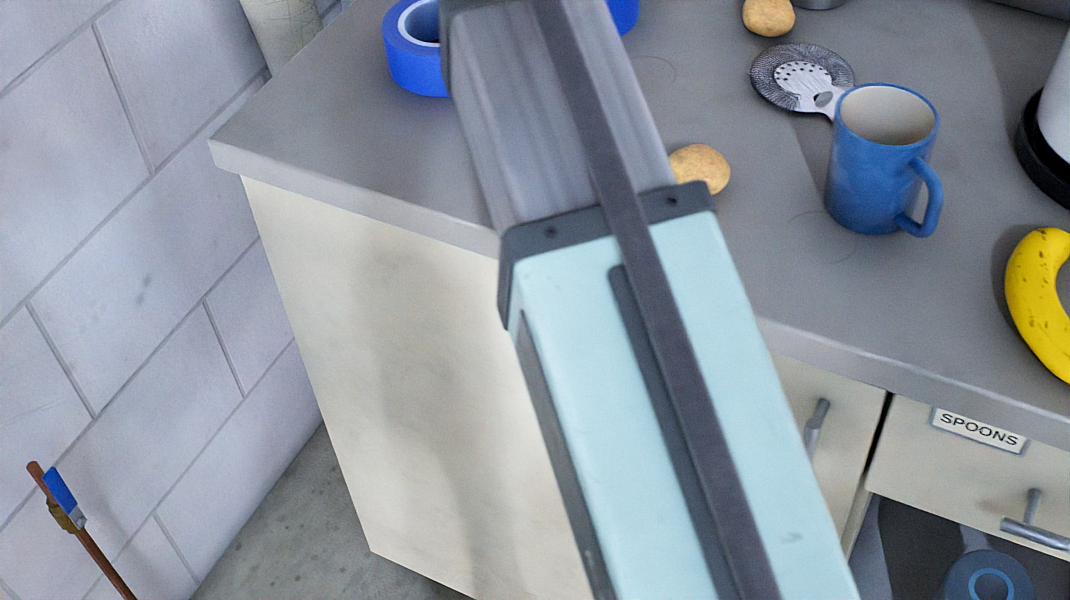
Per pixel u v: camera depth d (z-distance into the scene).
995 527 0.859
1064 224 0.836
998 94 0.951
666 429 0.434
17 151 1.095
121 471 1.412
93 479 1.364
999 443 0.788
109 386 1.342
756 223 0.858
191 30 1.278
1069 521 0.810
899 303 0.793
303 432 1.822
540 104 0.496
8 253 1.126
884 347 0.766
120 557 1.463
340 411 1.282
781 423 0.440
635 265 0.431
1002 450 0.790
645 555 0.418
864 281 0.810
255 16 1.299
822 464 0.912
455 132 0.958
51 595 1.349
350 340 1.149
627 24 1.038
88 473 1.352
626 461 0.431
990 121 0.926
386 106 0.989
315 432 1.858
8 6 1.024
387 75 1.022
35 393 1.225
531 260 0.460
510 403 1.083
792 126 0.935
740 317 0.455
